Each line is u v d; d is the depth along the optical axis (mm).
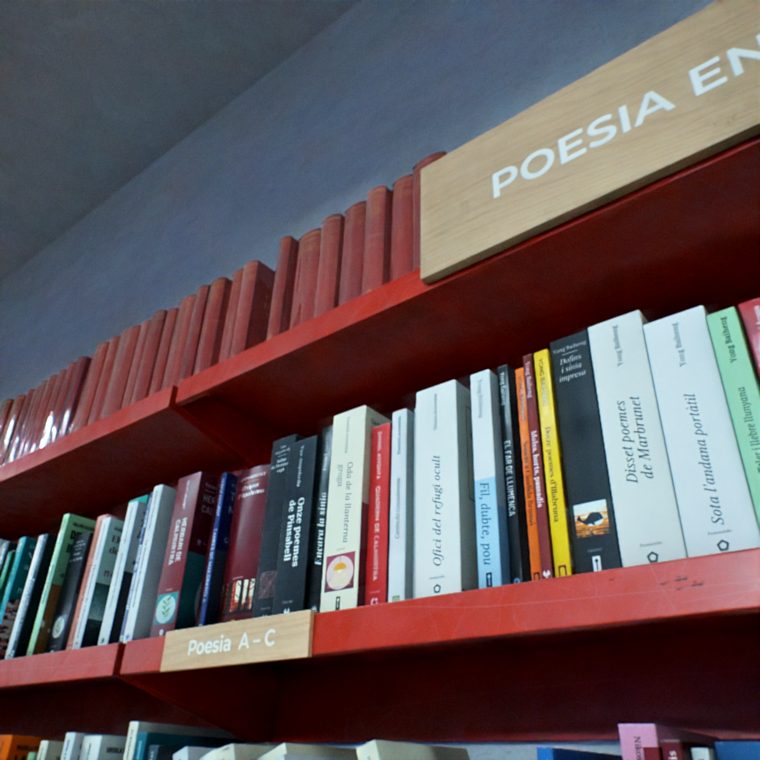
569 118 646
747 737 569
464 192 699
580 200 595
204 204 1752
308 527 687
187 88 1893
